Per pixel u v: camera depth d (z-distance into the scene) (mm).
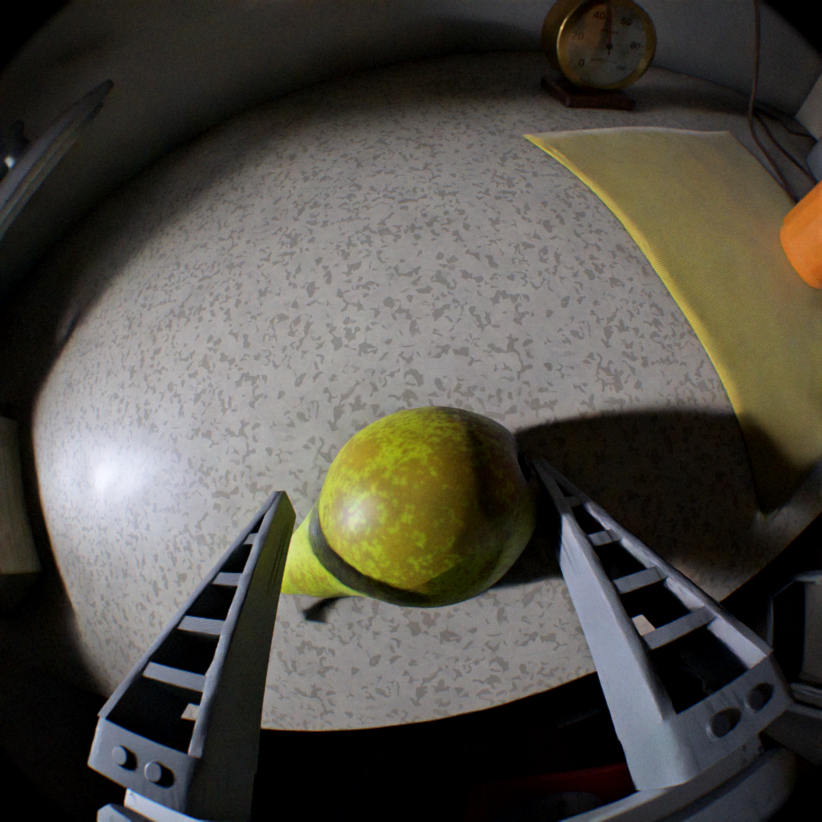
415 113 183
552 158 162
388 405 137
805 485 105
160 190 199
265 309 154
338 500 79
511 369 135
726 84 196
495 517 71
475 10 164
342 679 113
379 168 170
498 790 223
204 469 139
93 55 82
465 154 167
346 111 192
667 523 115
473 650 112
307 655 117
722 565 106
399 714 107
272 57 175
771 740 226
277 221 167
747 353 124
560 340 136
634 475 121
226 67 166
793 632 343
